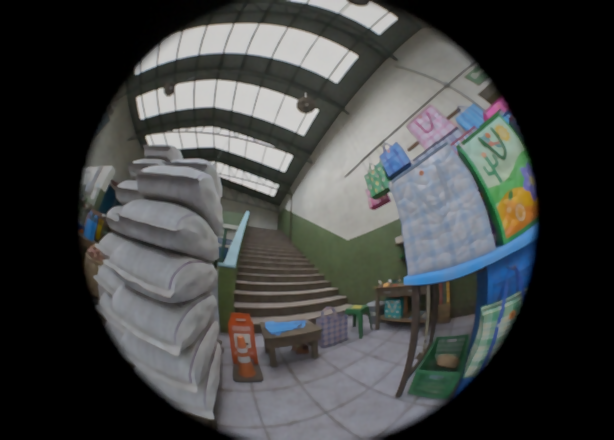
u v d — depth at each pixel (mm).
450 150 330
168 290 236
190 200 457
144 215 257
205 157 6519
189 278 380
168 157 593
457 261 293
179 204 443
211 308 609
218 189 872
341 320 1370
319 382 494
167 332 156
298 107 2281
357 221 2954
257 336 1342
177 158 715
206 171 629
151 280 208
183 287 320
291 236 7158
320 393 356
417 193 531
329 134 4841
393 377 335
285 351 1031
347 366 679
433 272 381
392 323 1387
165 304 244
